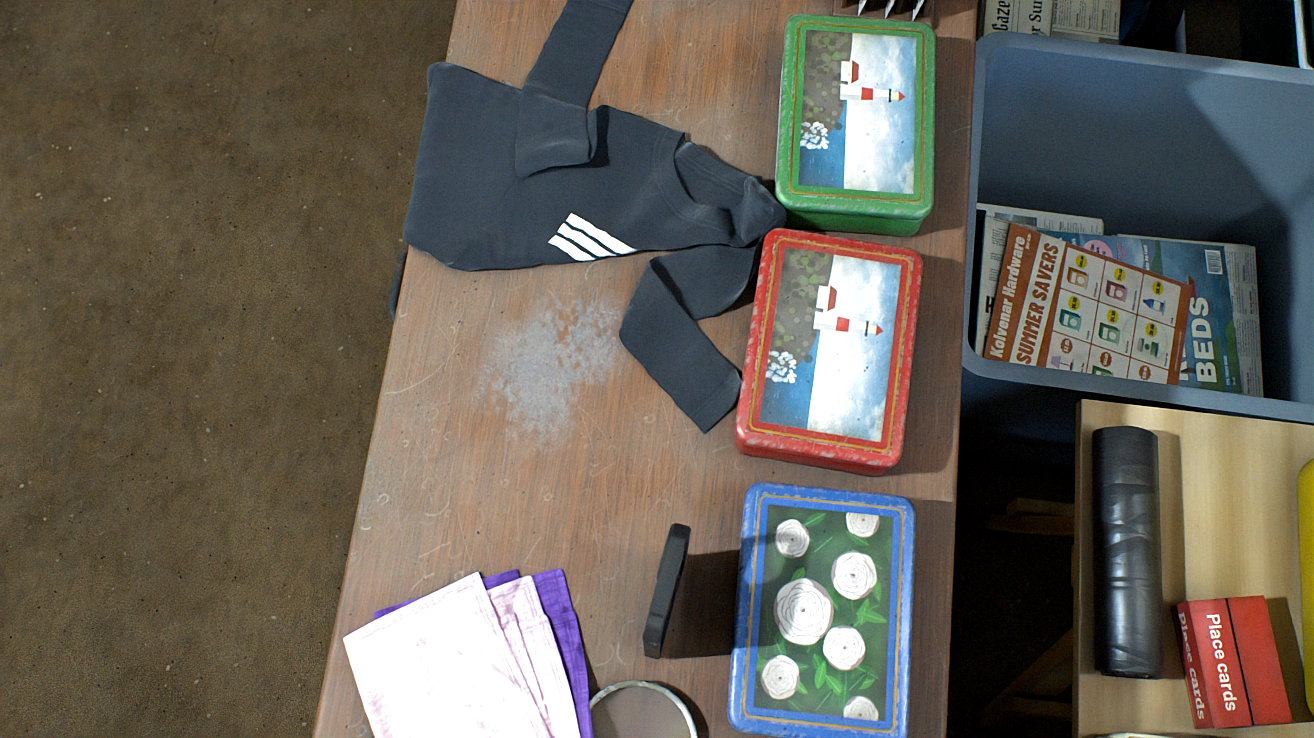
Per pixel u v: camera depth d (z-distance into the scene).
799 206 0.939
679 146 1.001
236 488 1.712
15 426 1.740
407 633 0.881
